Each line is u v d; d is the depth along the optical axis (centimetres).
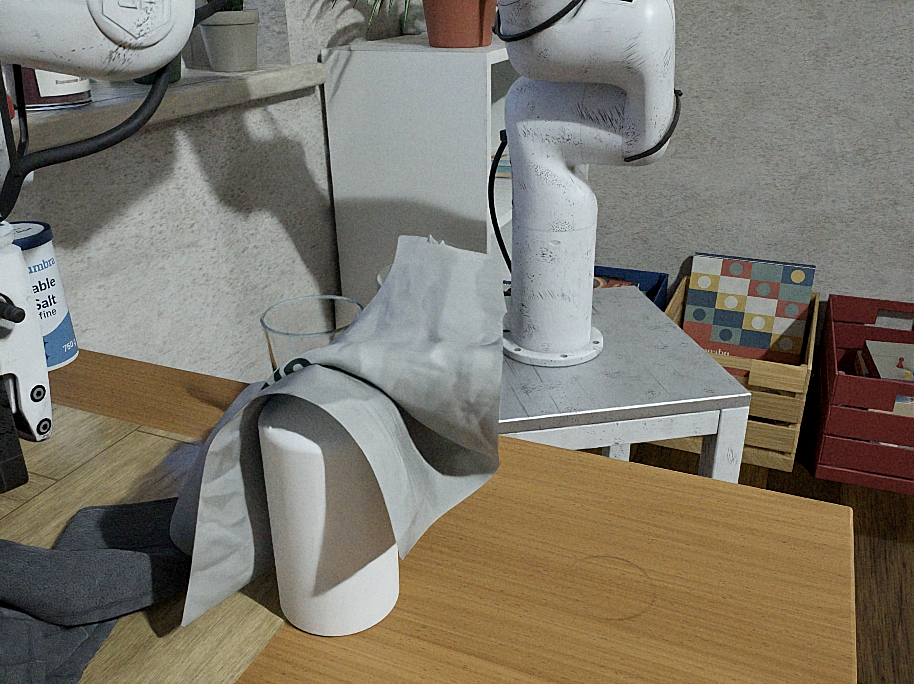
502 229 184.2
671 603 46.2
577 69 73.4
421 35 142.2
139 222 94.2
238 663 42.7
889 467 176.8
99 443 63.1
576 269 88.1
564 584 47.8
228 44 106.6
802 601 46.2
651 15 69.2
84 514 53.0
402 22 143.7
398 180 123.9
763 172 214.0
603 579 48.2
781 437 183.9
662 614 45.5
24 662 39.9
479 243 122.6
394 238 128.3
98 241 89.1
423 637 44.2
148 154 93.9
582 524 53.0
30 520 54.3
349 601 43.4
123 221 91.9
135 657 43.2
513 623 45.1
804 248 217.6
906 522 169.0
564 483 57.2
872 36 192.0
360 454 39.9
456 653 43.2
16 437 36.9
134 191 92.8
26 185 39.0
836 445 179.2
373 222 128.7
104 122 83.0
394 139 121.3
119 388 71.7
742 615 45.3
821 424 185.6
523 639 44.0
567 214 85.0
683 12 206.2
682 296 226.4
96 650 43.2
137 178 92.9
